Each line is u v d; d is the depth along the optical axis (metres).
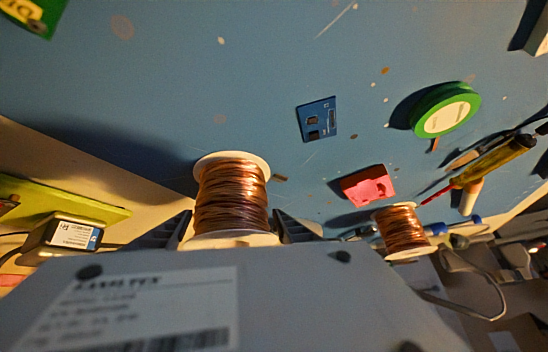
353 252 0.089
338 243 0.095
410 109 0.144
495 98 0.145
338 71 0.114
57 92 0.105
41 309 0.054
